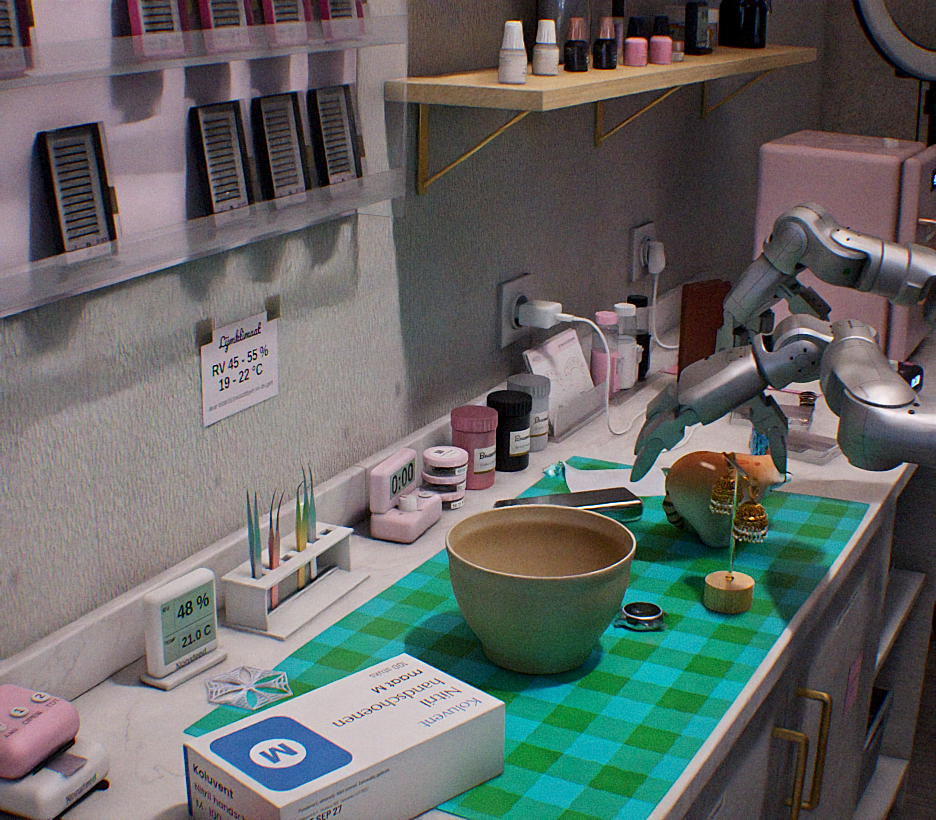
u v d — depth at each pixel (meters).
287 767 0.995
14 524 1.124
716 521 1.518
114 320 1.200
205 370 1.322
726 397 1.412
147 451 1.266
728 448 1.855
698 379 1.433
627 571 1.252
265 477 1.440
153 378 1.258
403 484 1.569
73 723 1.059
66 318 1.146
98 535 1.221
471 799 1.071
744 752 1.300
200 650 1.257
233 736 1.032
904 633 2.561
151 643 1.211
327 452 1.538
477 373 1.830
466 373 1.803
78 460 1.184
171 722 1.168
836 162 2.159
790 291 1.581
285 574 1.340
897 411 1.250
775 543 1.556
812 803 1.489
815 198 2.188
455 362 1.772
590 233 2.091
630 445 1.859
